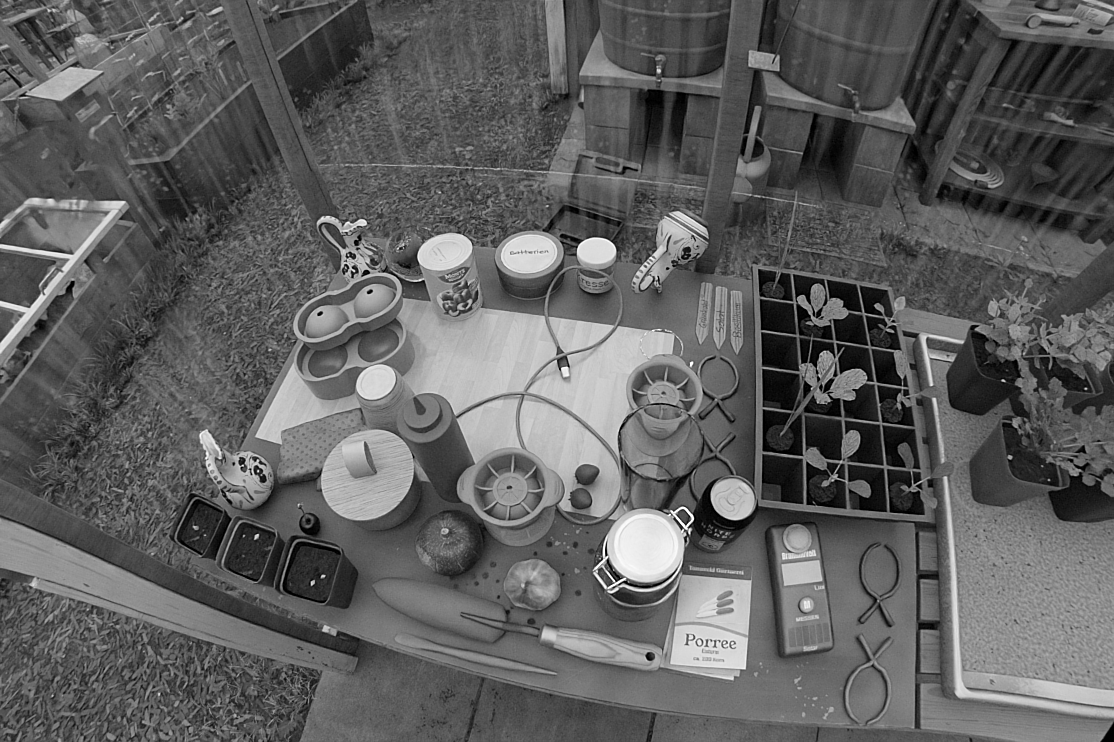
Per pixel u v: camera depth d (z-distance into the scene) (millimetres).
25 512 404
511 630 511
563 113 2600
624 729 1080
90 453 1629
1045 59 1731
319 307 711
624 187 2017
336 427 667
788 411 589
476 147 2473
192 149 2085
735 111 583
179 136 2196
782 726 1031
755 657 485
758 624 505
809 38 1606
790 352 658
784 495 576
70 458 1588
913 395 549
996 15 1451
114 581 507
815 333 662
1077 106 1691
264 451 675
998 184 1877
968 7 1549
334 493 555
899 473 533
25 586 1318
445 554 534
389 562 580
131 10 5104
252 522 549
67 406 1649
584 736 1078
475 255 857
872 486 548
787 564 517
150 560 584
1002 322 499
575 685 489
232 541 539
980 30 1514
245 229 2295
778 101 1810
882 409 589
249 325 1921
